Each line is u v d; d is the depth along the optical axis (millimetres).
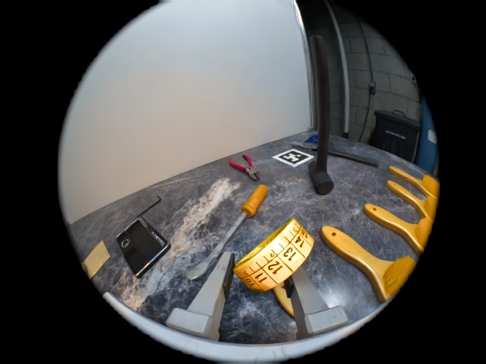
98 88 191
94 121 222
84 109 183
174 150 394
